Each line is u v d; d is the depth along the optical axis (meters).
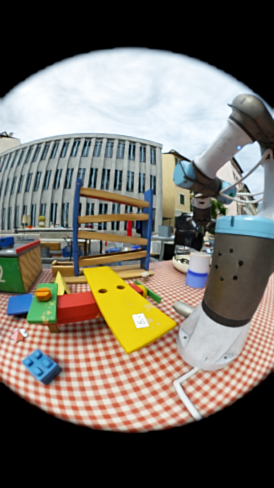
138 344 0.078
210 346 0.077
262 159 0.072
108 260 0.389
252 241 0.067
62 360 0.081
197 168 0.174
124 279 0.381
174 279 0.396
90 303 0.147
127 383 0.064
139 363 0.098
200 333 0.097
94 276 0.227
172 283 0.364
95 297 0.153
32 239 0.336
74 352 0.102
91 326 0.167
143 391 0.051
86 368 0.080
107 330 0.163
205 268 0.308
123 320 0.111
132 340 0.083
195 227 0.459
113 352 0.117
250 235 0.068
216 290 0.100
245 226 0.073
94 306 0.151
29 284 0.232
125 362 0.100
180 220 4.333
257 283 0.061
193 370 0.068
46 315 0.093
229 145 0.097
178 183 0.216
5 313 0.109
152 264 0.577
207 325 0.096
